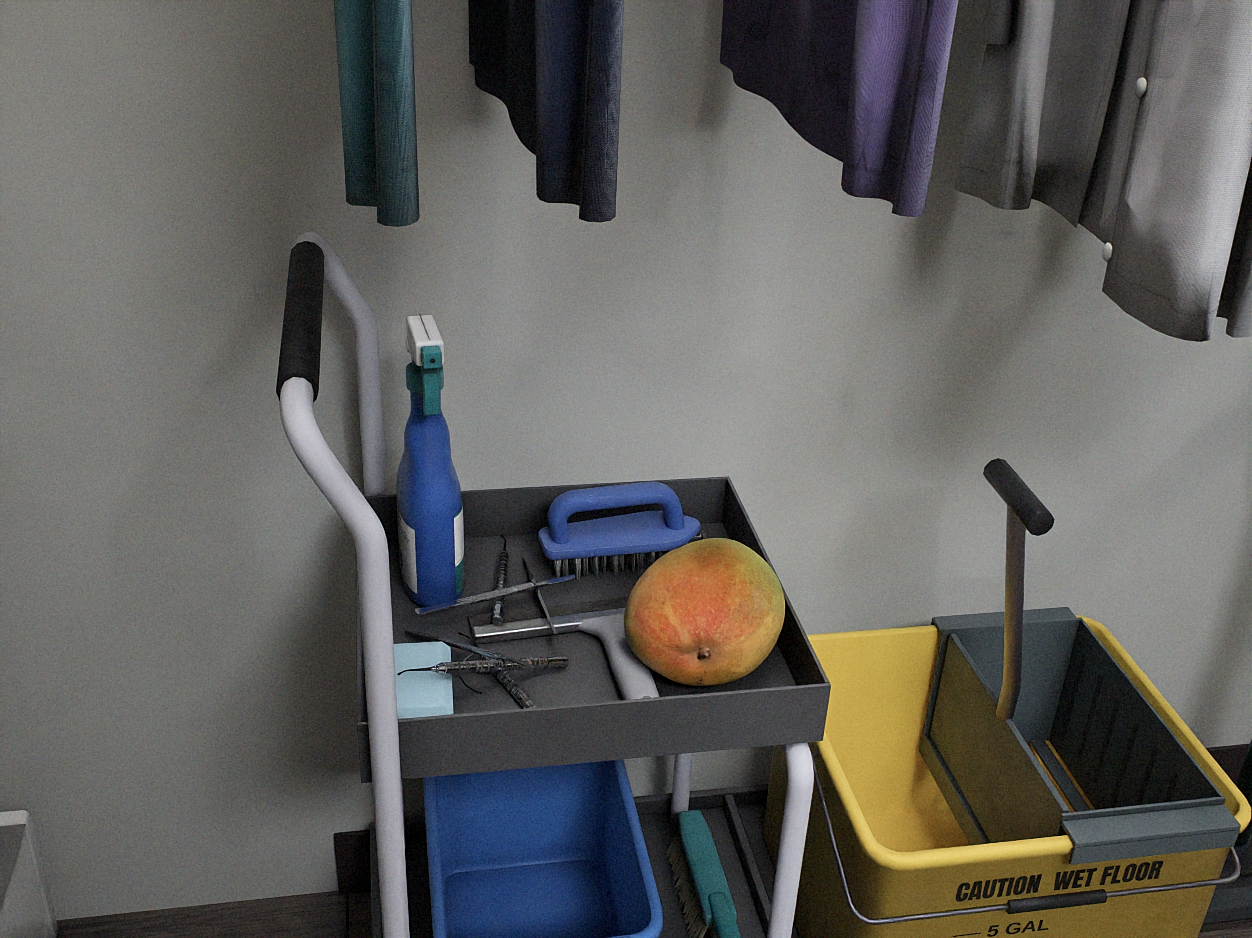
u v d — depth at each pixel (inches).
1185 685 69.63
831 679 60.29
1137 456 61.57
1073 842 48.64
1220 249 34.16
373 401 49.99
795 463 58.36
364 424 50.50
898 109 31.89
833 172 51.95
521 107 35.58
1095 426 60.29
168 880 63.72
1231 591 66.88
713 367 55.26
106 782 60.19
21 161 46.33
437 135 48.48
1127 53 41.56
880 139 32.24
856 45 31.98
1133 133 38.32
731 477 58.12
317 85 46.85
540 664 45.59
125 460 52.59
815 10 35.87
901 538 61.46
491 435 54.97
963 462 59.96
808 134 37.26
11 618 55.17
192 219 48.38
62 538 53.78
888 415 57.99
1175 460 62.09
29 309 48.94
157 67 45.61
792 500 59.31
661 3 47.59
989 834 56.10
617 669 45.26
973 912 49.93
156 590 55.75
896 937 50.10
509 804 59.47
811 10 36.15
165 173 47.41
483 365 53.34
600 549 50.67
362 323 48.38
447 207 49.87
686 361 54.90
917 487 60.19
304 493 54.74
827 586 62.08
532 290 52.13
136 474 52.97
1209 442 61.93
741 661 43.90
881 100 31.80
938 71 30.30
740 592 43.65
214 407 52.16
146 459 52.73
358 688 41.69
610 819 58.41
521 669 45.24
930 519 61.22
